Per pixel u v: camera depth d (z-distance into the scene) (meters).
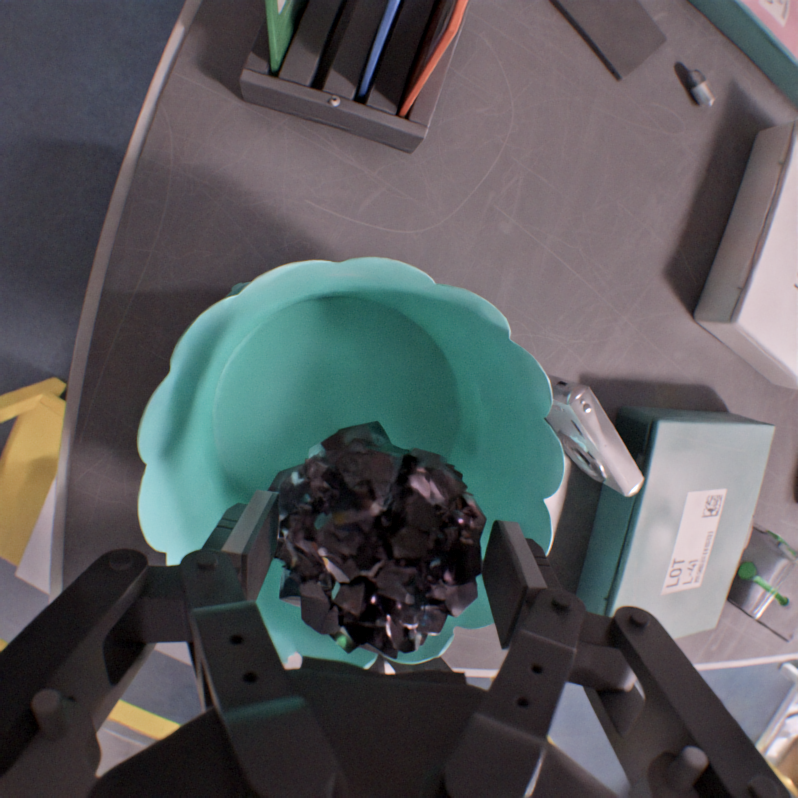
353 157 0.284
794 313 0.326
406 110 0.249
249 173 0.272
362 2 0.235
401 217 0.298
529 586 0.112
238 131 0.266
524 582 0.114
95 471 0.283
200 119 0.259
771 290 0.316
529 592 0.112
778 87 0.340
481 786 0.052
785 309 0.323
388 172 0.290
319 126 0.276
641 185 0.330
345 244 0.293
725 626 0.450
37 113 0.881
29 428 0.879
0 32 0.810
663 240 0.342
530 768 0.055
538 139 0.306
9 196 0.904
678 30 0.313
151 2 0.888
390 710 0.072
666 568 0.339
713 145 0.338
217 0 0.244
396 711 0.071
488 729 0.061
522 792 0.051
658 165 0.330
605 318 0.342
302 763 0.052
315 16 0.231
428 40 0.224
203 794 0.051
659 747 0.074
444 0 0.212
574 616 0.100
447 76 0.286
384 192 0.292
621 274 0.339
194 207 0.269
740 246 0.329
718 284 0.340
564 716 1.576
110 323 0.270
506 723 0.065
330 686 0.075
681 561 0.342
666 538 0.333
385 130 0.261
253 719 0.057
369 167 0.287
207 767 0.055
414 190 0.296
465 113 0.293
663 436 0.313
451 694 0.077
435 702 0.074
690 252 0.349
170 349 0.281
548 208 0.317
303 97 0.240
